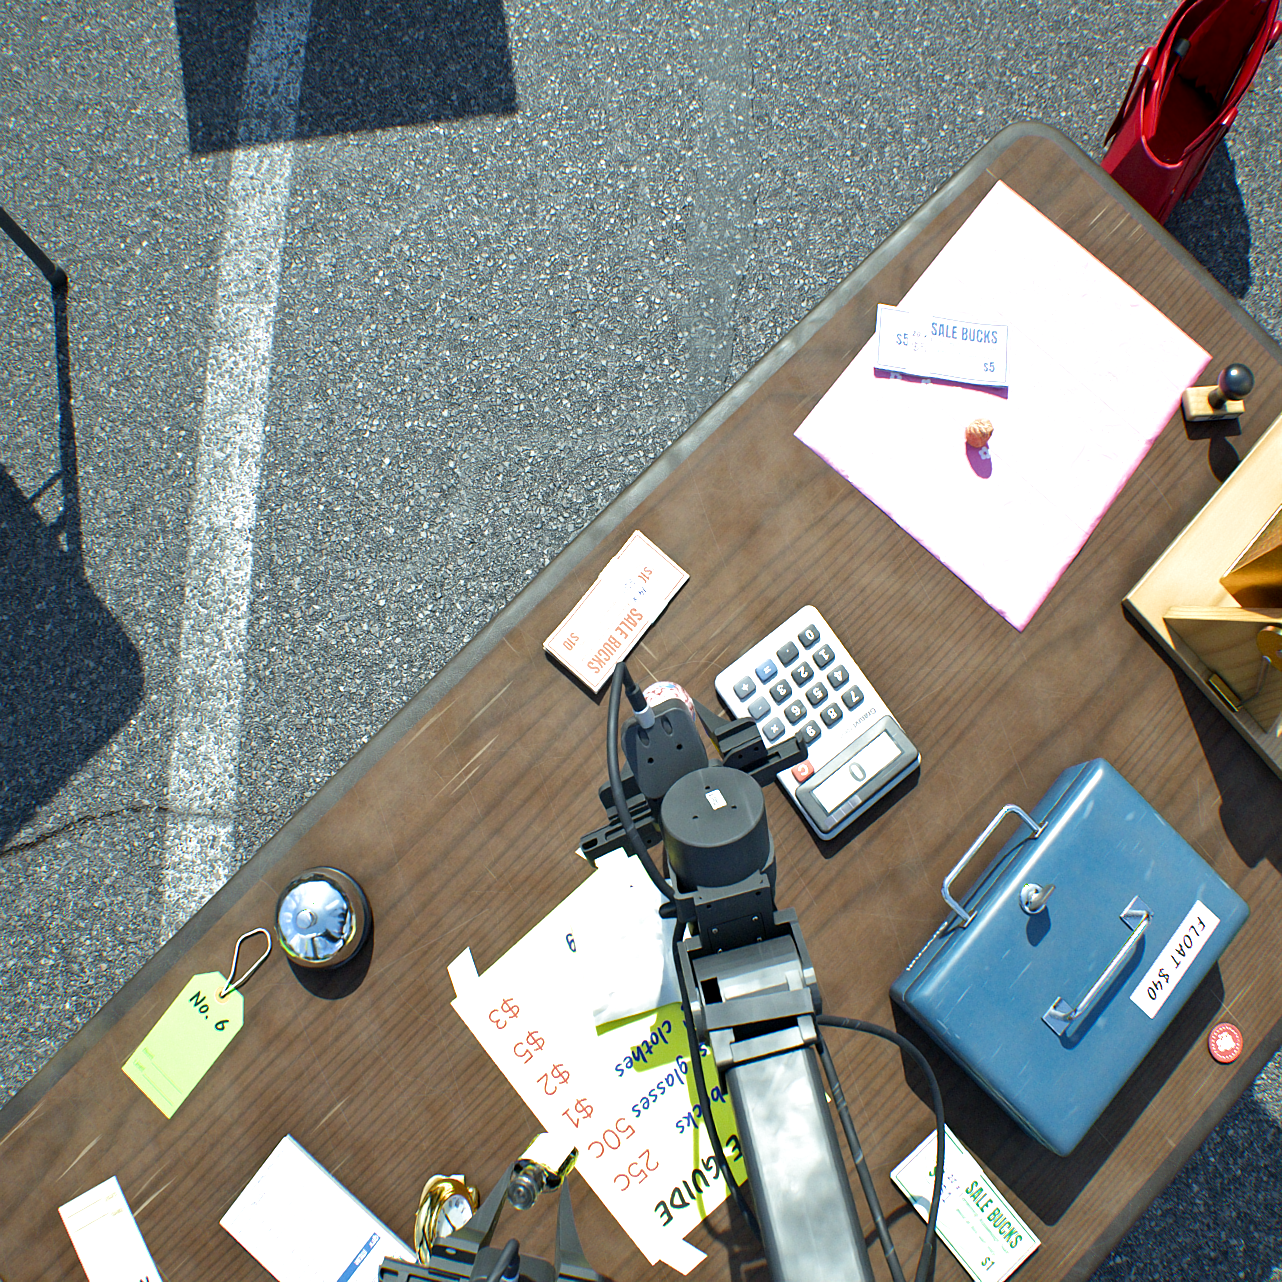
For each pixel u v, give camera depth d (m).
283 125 1.962
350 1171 0.937
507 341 1.875
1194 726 1.001
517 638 1.024
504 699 1.013
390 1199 0.933
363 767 1.003
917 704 1.008
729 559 1.035
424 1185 0.935
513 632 1.025
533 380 1.861
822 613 1.025
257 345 1.881
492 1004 0.963
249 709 1.764
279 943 0.946
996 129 1.946
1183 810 0.987
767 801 0.994
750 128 1.948
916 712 1.007
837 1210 0.573
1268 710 0.954
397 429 1.848
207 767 1.747
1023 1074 0.862
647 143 1.944
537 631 1.025
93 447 1.850
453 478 1.831
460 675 1.018
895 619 1.023
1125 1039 0.865
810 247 1.903
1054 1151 0.860
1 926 1.701
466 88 1.971
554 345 1.873
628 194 1.925
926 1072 0.806
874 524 1.040
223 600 1.797
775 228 1.910
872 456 1.052
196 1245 0.925
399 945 0.974
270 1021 0.962
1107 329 1.075
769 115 1.953
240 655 1.780
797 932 0.677
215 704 1.766
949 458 1.051
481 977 0.968
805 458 1.053
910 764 0.978
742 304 1.883
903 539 1.037
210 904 0.982
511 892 0.981
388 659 1.776
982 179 1.107
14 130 1.973
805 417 1.060
